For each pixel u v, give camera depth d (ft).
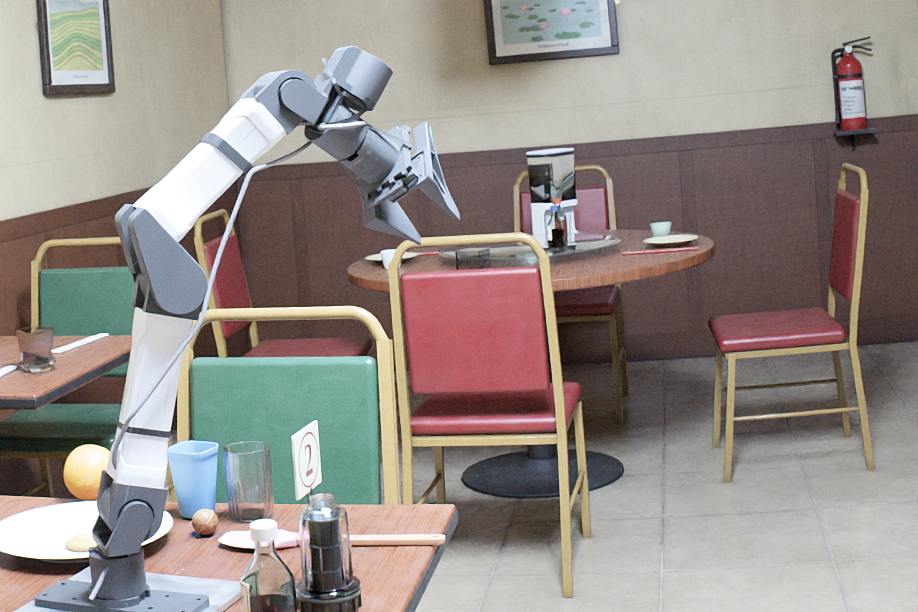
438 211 20.338
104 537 4.934
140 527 4.773
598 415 16.414
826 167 18.543
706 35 19.189
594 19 19.677
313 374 7.744
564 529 10.600
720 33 19.125
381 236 20.601
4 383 9.555
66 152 15.567
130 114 17.522
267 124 5.064
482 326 10.870
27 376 9.773
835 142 18.521
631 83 19.514
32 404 9.097
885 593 9.466
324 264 20.867
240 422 7.866
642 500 12.803
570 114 19.783
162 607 4.730
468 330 10.913
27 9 14.959
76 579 5.186
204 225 19.758
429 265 14.212
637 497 12.921
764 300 18.758
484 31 20.230
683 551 11.193
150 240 4.860
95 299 13.134
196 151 5.056
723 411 15.795
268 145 5.077
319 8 21.046
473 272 10.866
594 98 19.679
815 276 18.536
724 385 17.108
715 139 19.072
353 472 7.553
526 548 11.842
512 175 20.005
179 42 19.540
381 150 5.249
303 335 20.926
